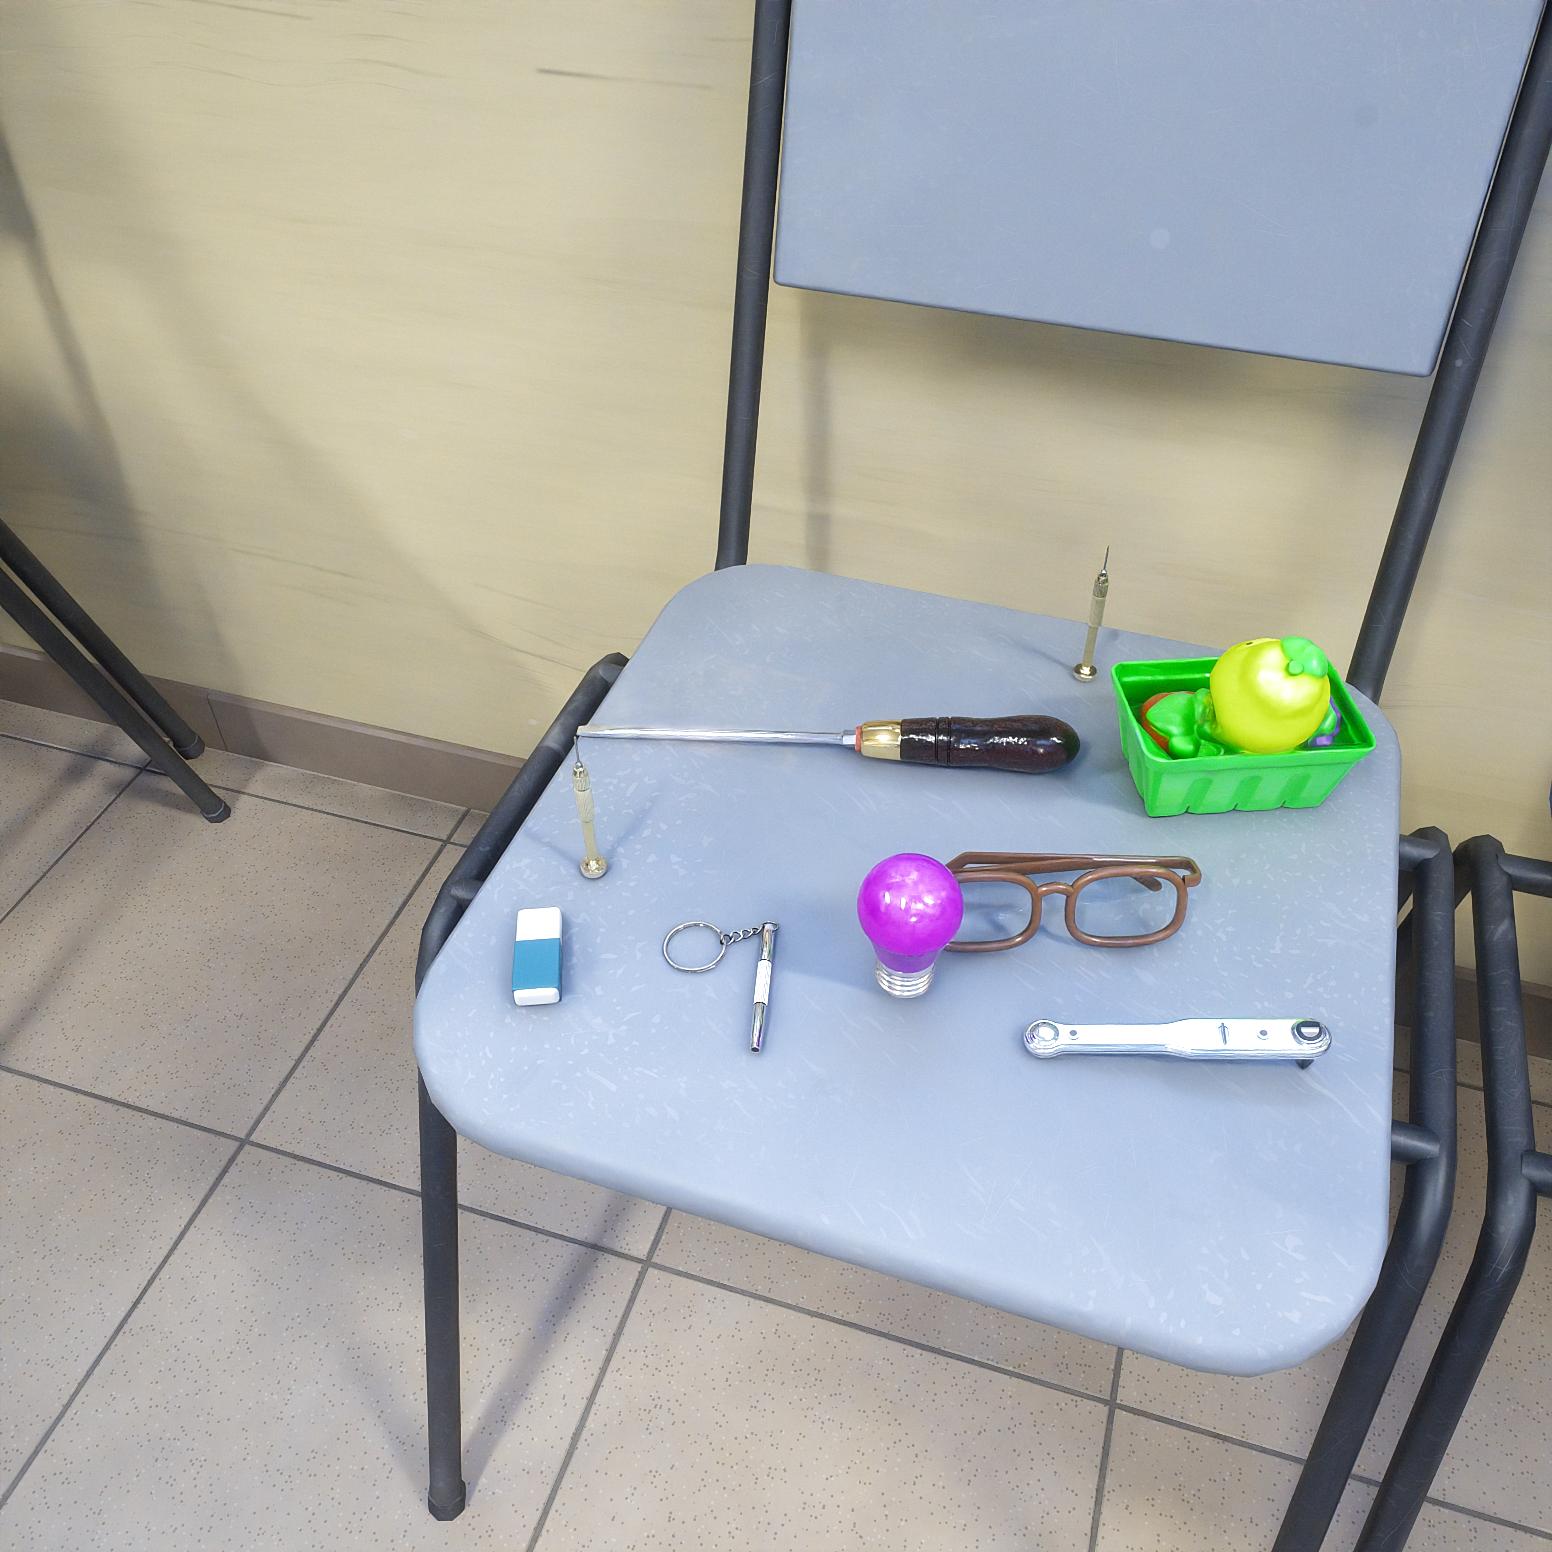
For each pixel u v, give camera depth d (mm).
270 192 966
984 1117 581
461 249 950
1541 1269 1003
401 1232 1028
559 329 968
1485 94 657
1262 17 671
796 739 734
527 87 860
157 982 1195
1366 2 655
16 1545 877
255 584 1238
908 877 575
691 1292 994
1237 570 933
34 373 1149
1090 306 753
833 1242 565
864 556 1018
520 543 1111
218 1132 1091
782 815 709
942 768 733
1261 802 700
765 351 931
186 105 941
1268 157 696
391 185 934
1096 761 736
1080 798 717
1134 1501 892
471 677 1233
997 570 991
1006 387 896
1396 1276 599
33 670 1411
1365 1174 561
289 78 905
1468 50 652
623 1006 623
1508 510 850
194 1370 955
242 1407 937
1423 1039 640
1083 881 626
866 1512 888
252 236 994
